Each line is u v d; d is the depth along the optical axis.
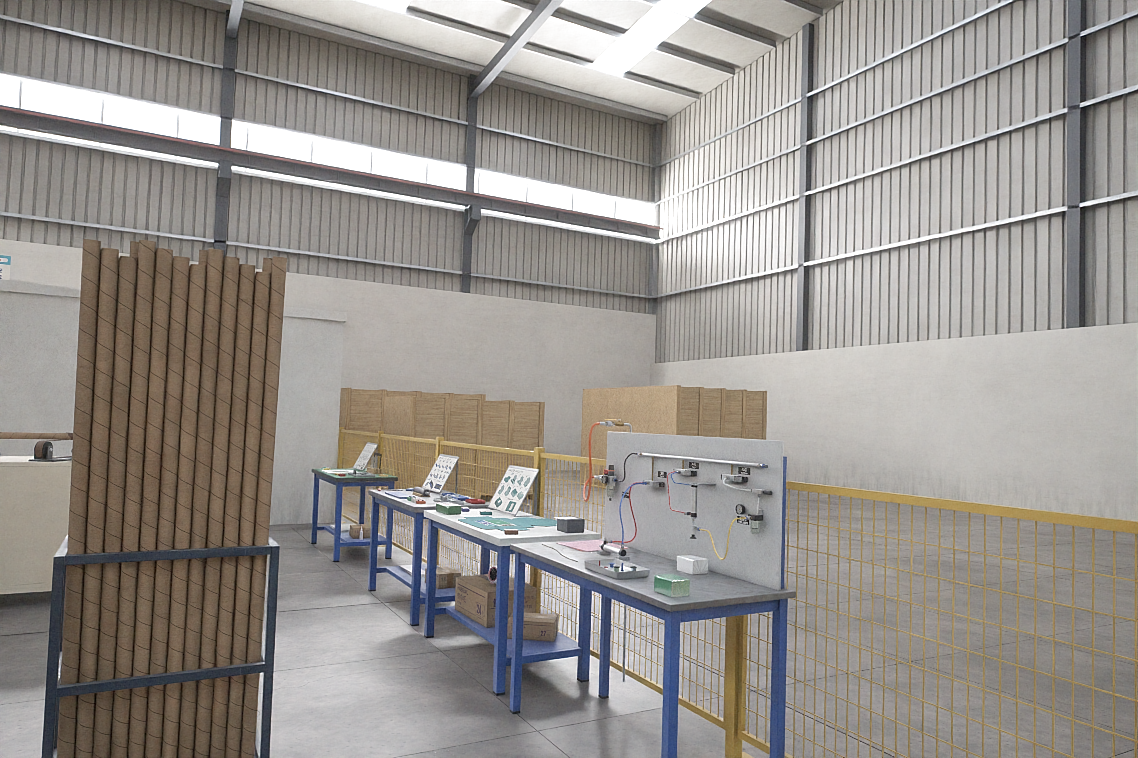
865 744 3.434
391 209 19.534
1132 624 5.819
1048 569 8.100
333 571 6.797
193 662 2.705
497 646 3.898
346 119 19.033
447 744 3.290
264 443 2.759
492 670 4.273
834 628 5.415
